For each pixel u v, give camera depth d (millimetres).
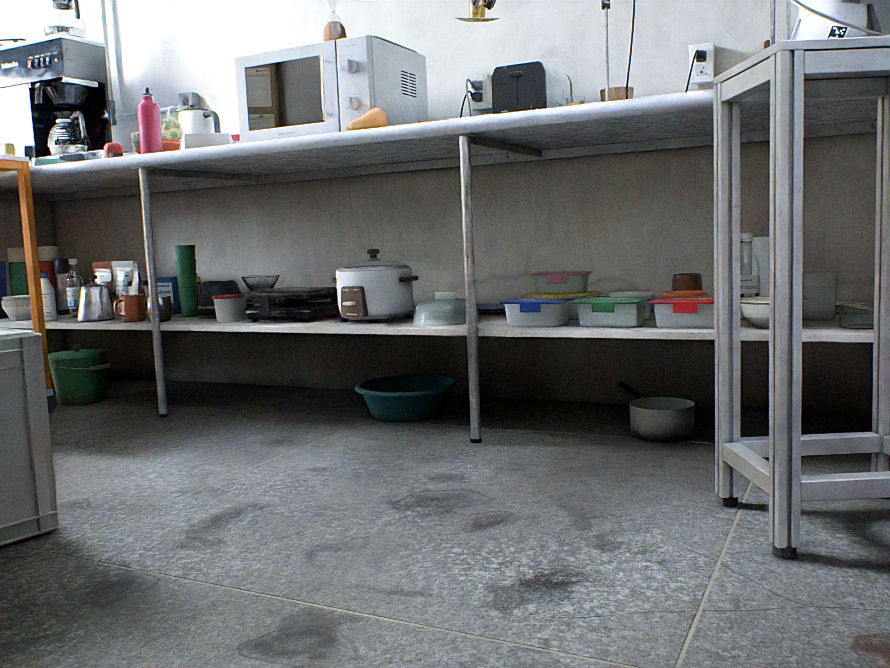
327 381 3306
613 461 2092
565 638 1193
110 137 3475
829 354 2473
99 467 2246
